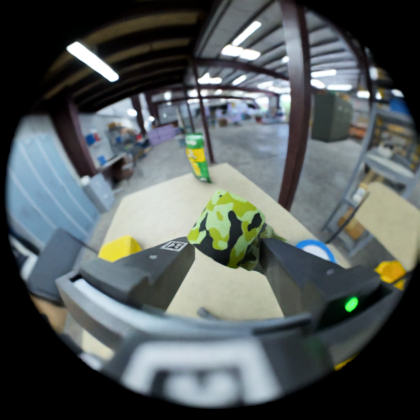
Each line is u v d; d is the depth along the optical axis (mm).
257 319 163
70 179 1165
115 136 3637
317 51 3051
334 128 3129
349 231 736
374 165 391
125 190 2537
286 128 6683
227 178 623
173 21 617
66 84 710
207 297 216
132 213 508
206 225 86
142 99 10004
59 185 934
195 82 1718
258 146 3527
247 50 4636
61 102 846
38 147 558
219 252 77
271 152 2950
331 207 1167
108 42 532
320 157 2407
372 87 393
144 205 546
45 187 692
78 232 1127
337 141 3730
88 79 961
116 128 3283
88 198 1537
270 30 2589
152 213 486
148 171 3296
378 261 484
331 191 1390
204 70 8103
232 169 702
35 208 517
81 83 928
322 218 1086
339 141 3740
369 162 419
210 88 12526
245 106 18606
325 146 3138
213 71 8433
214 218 86
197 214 442
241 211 84
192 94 16126
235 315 178
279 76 7724
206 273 264
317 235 950
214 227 83
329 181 1585
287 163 713
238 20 2208
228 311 187
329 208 1165
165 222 431
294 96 445
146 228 417
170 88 11016
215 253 76
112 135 3404
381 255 501
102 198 1800
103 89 1489
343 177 1601
